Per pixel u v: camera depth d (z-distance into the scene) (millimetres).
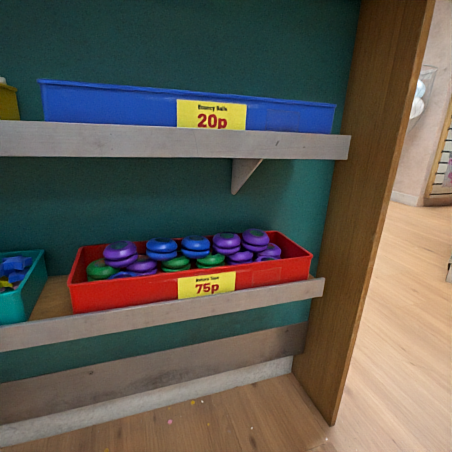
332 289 597
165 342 571
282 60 466
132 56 396
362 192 505
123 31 383
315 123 378
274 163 522
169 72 418
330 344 614
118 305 369
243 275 420
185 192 484
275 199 547
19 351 478
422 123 2603
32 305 366
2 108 312
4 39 346
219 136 331
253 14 429
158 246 437
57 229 436
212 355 619
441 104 2435
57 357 504
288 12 445
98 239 462
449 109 2435
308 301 666
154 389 597
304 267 454
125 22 381
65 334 347
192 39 413
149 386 590
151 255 440
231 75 447
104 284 354
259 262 421
